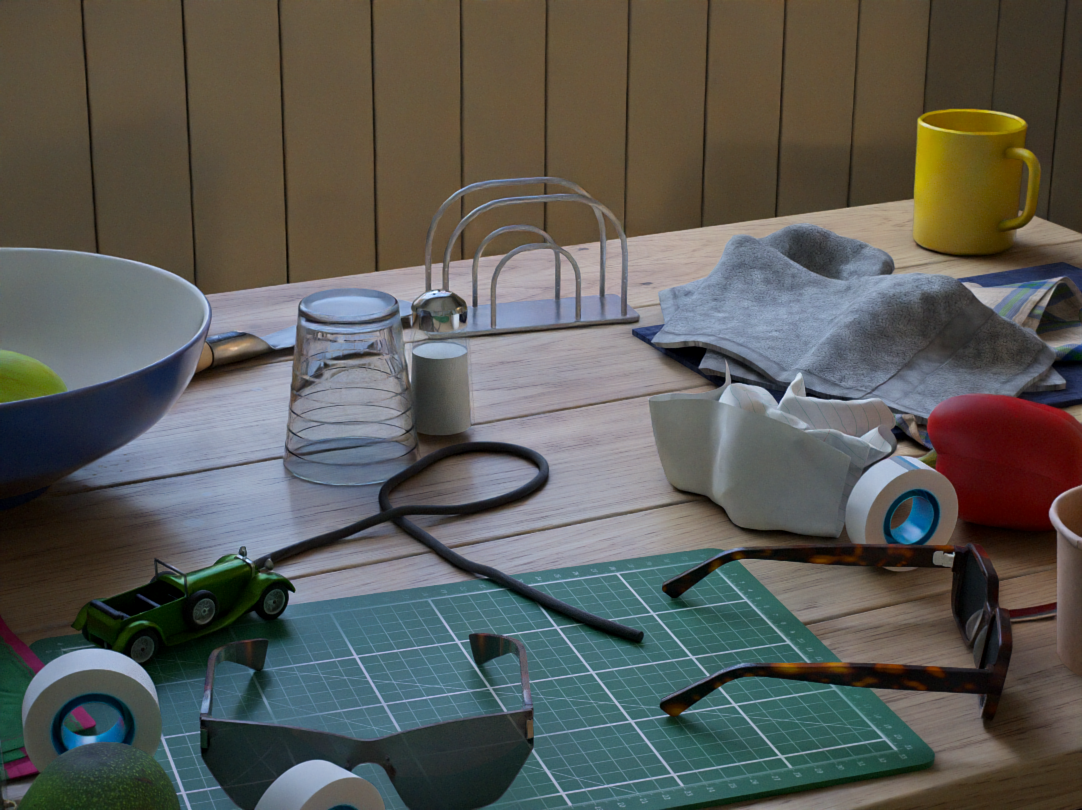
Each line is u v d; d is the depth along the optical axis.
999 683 0.984
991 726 1.005
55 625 1.098
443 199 2.209
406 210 2.195
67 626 1.094
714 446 1.232
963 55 2.443
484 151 2.213
